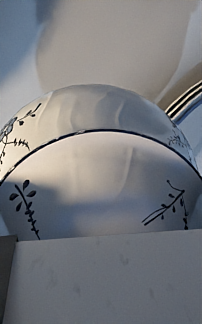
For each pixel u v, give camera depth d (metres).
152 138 0.149
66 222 0.135
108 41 0.298
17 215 0.144
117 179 0.139
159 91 0.328
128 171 0.141
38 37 0.280
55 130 0.161
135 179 0.140
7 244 0.084
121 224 0.134
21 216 0.142
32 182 0.144
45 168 0.144
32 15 0.273
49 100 0.178
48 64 0.291
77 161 0.143
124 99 0.178
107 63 0.304
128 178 0.140
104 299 0.061
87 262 0.074
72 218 0.135
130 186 0.138
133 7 0.293
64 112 0.168
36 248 0.084
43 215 0.138
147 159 0.147
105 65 0.305
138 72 0.315
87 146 0.145
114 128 0.147
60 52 0.290
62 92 0.181
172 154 0.151
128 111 0.171
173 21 0.307
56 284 0.066
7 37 0.274
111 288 0.064
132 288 0.063
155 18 0.301
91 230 0.134
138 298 0.060
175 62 0.322
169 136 0.174
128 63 0.310
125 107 0.173
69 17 0.281
